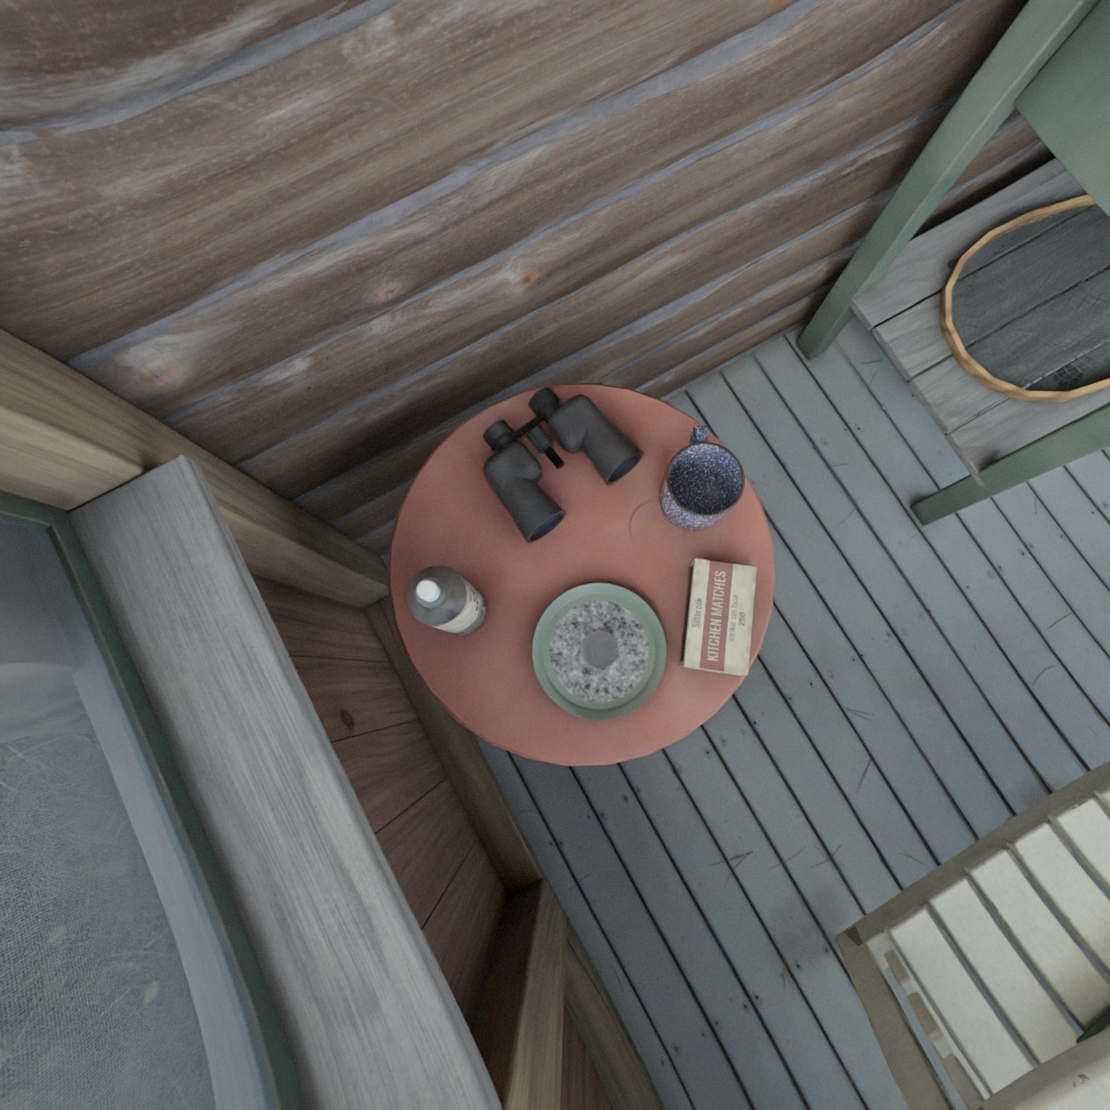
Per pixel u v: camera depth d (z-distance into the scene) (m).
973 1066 0.770
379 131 0.472
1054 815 0.831
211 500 0.540
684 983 1.171
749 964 1.177
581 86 0.536
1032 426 1.134
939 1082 0.622
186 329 0.552
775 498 1.356
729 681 0.731
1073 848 0.830
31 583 0.454
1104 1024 0.781
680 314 1.052
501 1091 0.574
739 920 1.193
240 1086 0.444
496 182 0.585
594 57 0.515
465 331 0.764
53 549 0.490
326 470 0.887
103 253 0.448
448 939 0.800
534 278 0.738
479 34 0.452
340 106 0.444
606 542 0.763
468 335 0.777
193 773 0.482
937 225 1.336
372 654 1.152
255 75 0.413
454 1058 0.445
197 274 0.502
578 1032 1.113
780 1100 1.137
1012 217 1.219
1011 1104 0.560
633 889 1.203
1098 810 0.828
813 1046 1.153
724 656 0.701
